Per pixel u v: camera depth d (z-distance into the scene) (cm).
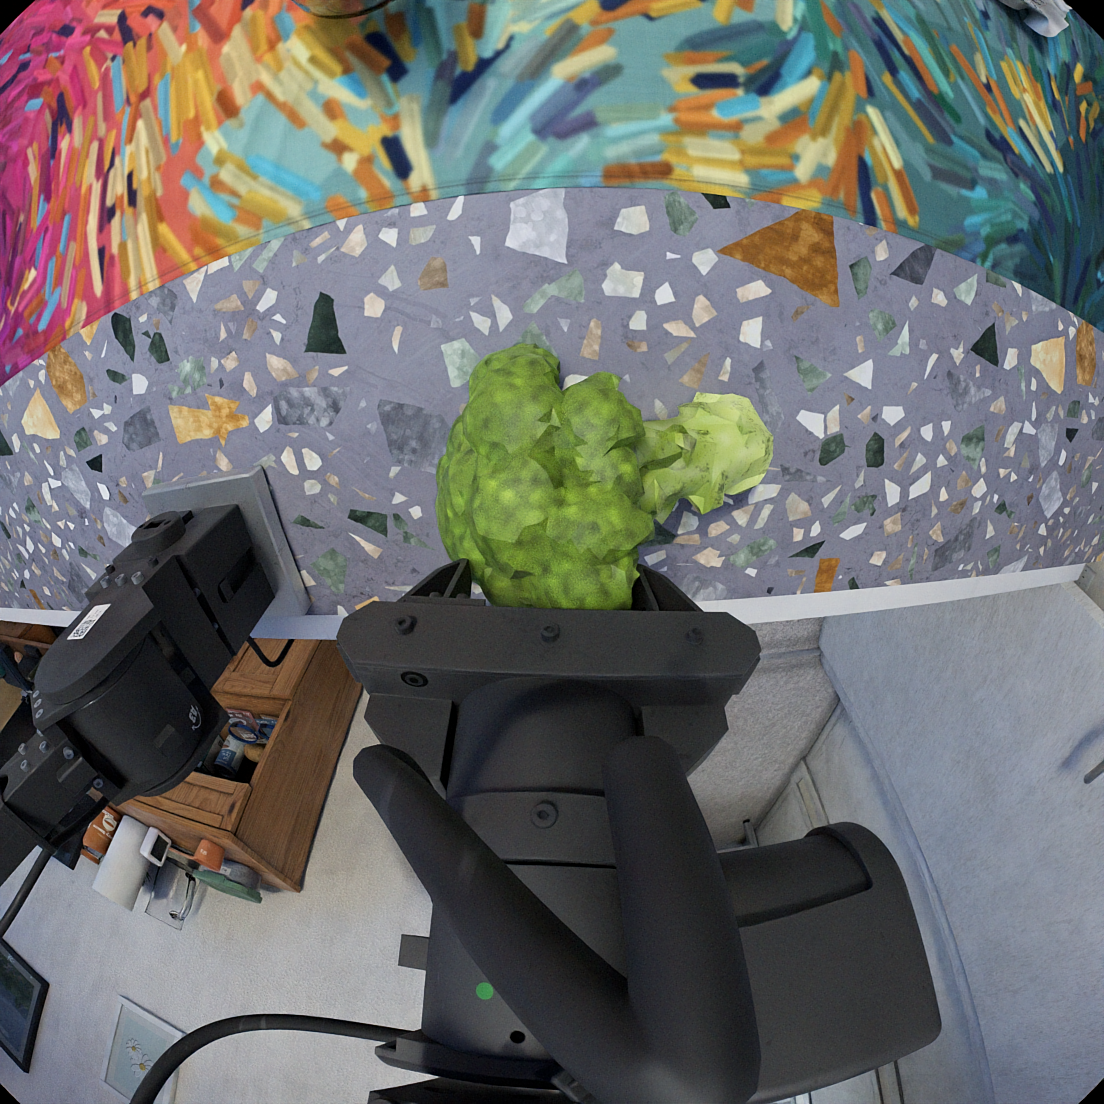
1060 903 28.9
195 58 10.7
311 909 79.7
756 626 145.0
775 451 27.6
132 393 23.8
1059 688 41.9
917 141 14.5
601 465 16.0
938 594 35.1
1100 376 20.3
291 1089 39.9
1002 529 30.5
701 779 201.1
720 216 19.7
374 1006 61.8
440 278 22.0
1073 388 21.8
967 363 22.7
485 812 9.5
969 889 56.1
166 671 18.3
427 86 15.3
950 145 13.9
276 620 36.1
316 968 67.1
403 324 23.4
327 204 18.9
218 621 24.9
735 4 11.2
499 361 18.7
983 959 42.8
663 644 11.3
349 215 19.4
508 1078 5.3
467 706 12.9
